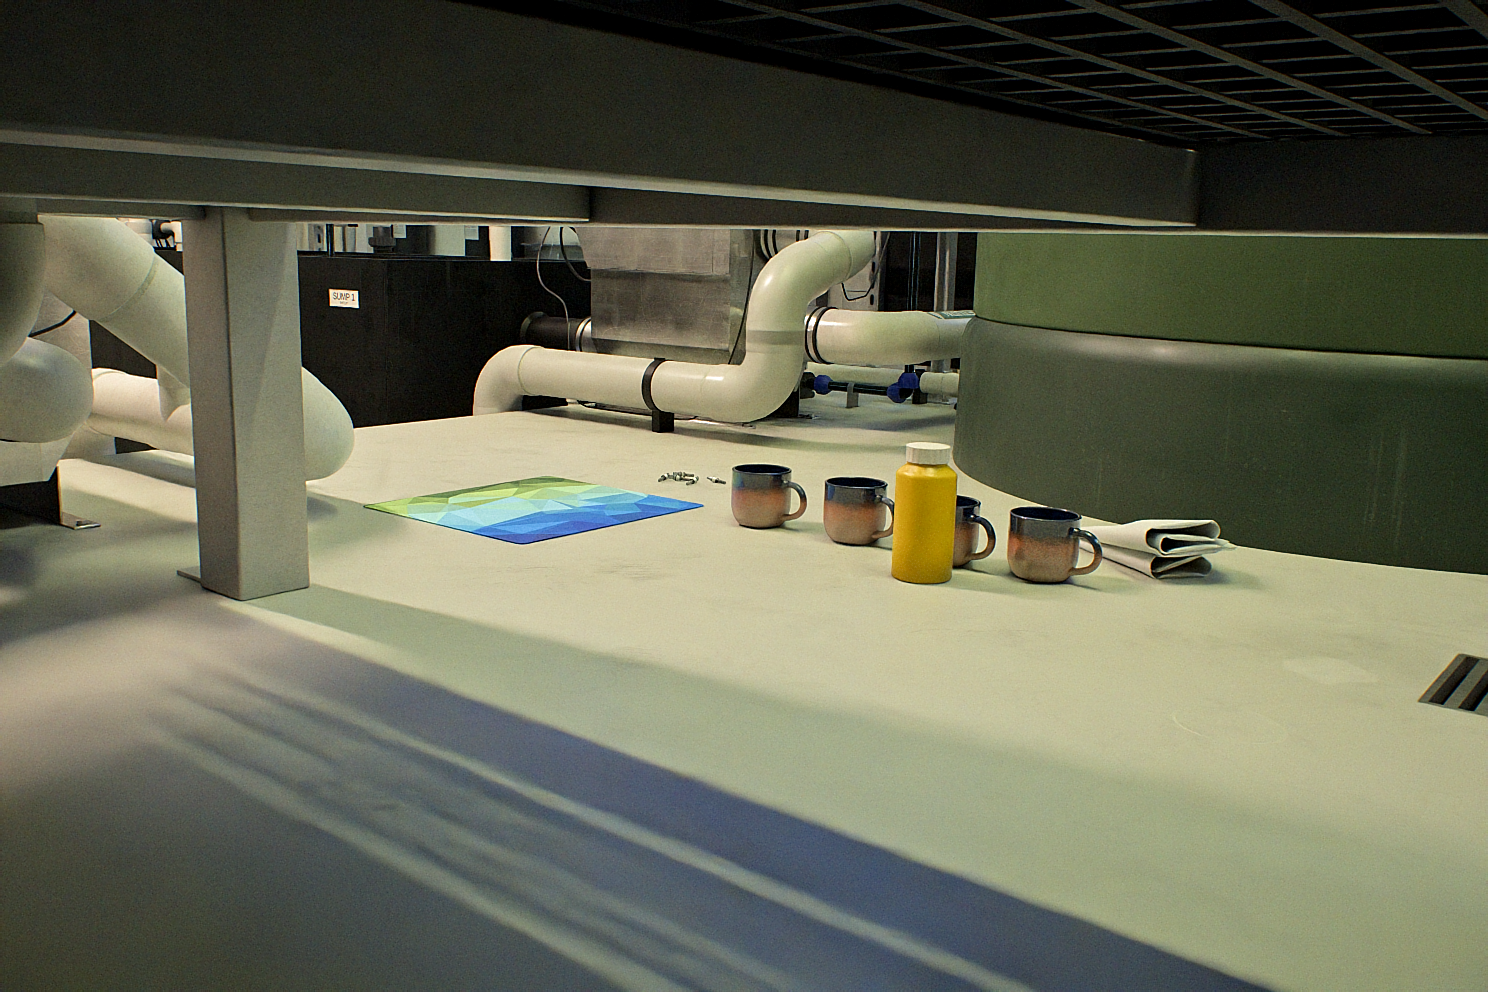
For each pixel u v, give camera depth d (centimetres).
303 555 146.9
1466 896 82.4
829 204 89.7
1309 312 174.1
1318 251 172.5
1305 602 152.6
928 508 154.6
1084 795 96.4
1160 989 71.1
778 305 251.0
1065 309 203.4
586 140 36.2
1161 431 187.9
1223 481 182.1
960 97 57.2
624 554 167.9
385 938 74.3
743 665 124.5
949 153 51.5
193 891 79.1
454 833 87.7
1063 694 118.5
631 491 209.8
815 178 44.8
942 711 113.3
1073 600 151.0
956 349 293.7
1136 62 44.0
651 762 100.5
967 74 48.9
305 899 78.4
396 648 127.0
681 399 268.7
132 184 75.4
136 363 390.7
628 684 118.3
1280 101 52.8
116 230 152.0
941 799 95.1
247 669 119.8
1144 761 103.2
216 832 86.9
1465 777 101.6
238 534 140.4
